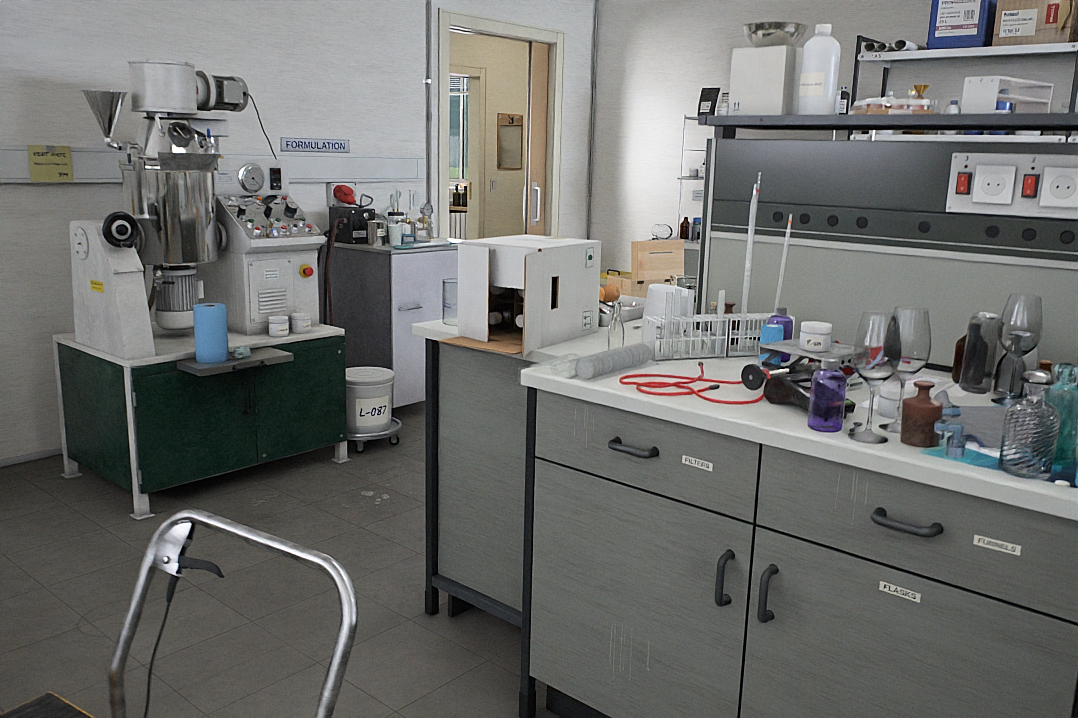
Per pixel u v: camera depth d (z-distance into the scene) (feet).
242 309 12.477
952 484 4.832
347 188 16.211
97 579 9.676
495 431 8.258
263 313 12.629
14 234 12.606
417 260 15.316
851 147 7.406
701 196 18.443
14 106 12.351
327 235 15.784
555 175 20.930
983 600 4.911
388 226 15.307
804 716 5.740
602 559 6.658
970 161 6.817
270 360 11.661
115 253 10.917
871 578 5.312
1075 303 6.525
